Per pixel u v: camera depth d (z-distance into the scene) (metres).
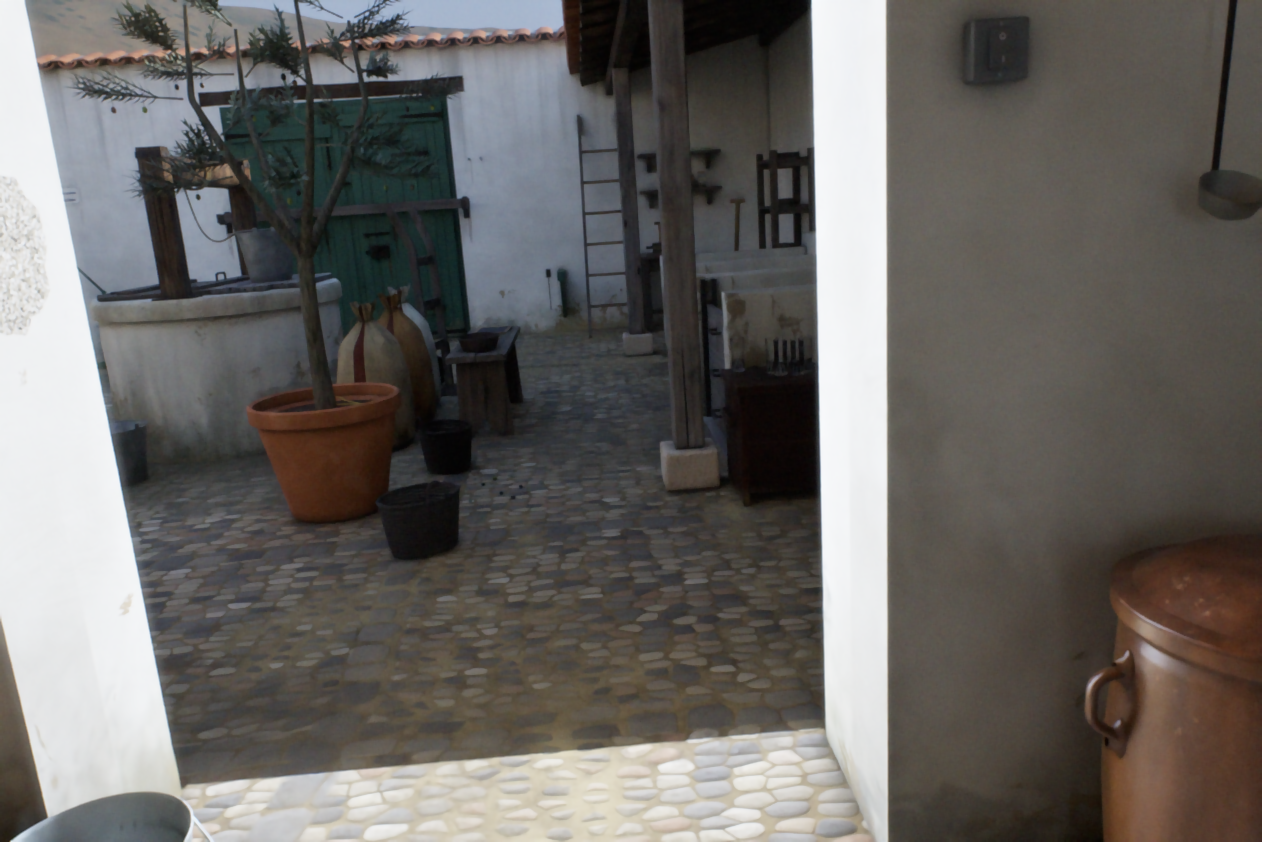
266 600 2.869
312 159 3.260
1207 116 1.325
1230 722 1.115
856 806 1.729
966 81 1.280
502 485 3.921
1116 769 1.288
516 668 2.338
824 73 1.590
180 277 4.481
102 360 8.560
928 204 1.327
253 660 2.475
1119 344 1.393
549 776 1.882
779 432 3.392
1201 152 1.336
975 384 1.391
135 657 1.762
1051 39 1.287
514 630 2.551
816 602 2.602
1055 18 1.281
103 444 1.705
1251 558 1.218
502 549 3.173
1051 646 1.497
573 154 8.395
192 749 2.067
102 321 4.610
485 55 8.166
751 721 2.032
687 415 3.661
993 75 1.263
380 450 3.600
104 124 8.111
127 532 1.767
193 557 3.294
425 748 2.011
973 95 1.297
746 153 8.484
